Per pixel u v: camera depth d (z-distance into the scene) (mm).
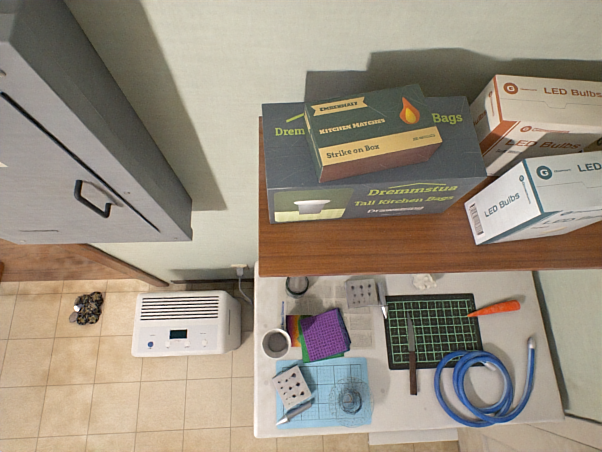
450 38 381
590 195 348
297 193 363
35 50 277
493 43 390
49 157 395
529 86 384
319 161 326
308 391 971
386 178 357
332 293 1079
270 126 368
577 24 369
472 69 427
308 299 1069
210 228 995
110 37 364
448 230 463
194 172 662
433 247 455
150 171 531
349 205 408
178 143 563
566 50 403
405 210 445
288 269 435
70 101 322
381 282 1081
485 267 451
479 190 483
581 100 383
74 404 1697
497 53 404
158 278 1728
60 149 379
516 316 1091
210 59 397
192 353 1286
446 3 340
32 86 293
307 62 407
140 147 494
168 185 617
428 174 362
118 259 1303
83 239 719
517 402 1017
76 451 1640
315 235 450
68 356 1758
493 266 452
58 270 1880
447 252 454
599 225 478
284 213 417
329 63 410
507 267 453
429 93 467
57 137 365
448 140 375
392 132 330
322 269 438
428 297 1091
